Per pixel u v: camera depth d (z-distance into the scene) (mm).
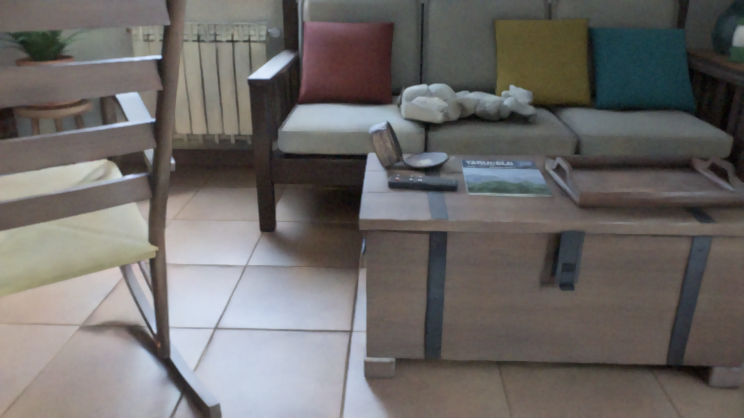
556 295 1458
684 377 1571
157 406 1463
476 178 1623
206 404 1388
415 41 2735
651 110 2500
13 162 1017
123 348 1683
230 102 2959
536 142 2221
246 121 2991
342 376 1572
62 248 1329
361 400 1485
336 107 2487
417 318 1496
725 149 2207
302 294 1960
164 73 1050
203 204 2689
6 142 994
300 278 2060
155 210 1309
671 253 1406
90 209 1193
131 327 1781
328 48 2571
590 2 2643
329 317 1833
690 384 1545
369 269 1450
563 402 1480
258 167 2314
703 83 2548
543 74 2525
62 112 2734
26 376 1568
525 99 2298
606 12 2639
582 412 1447
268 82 2170
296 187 2896
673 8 2651
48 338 1728
